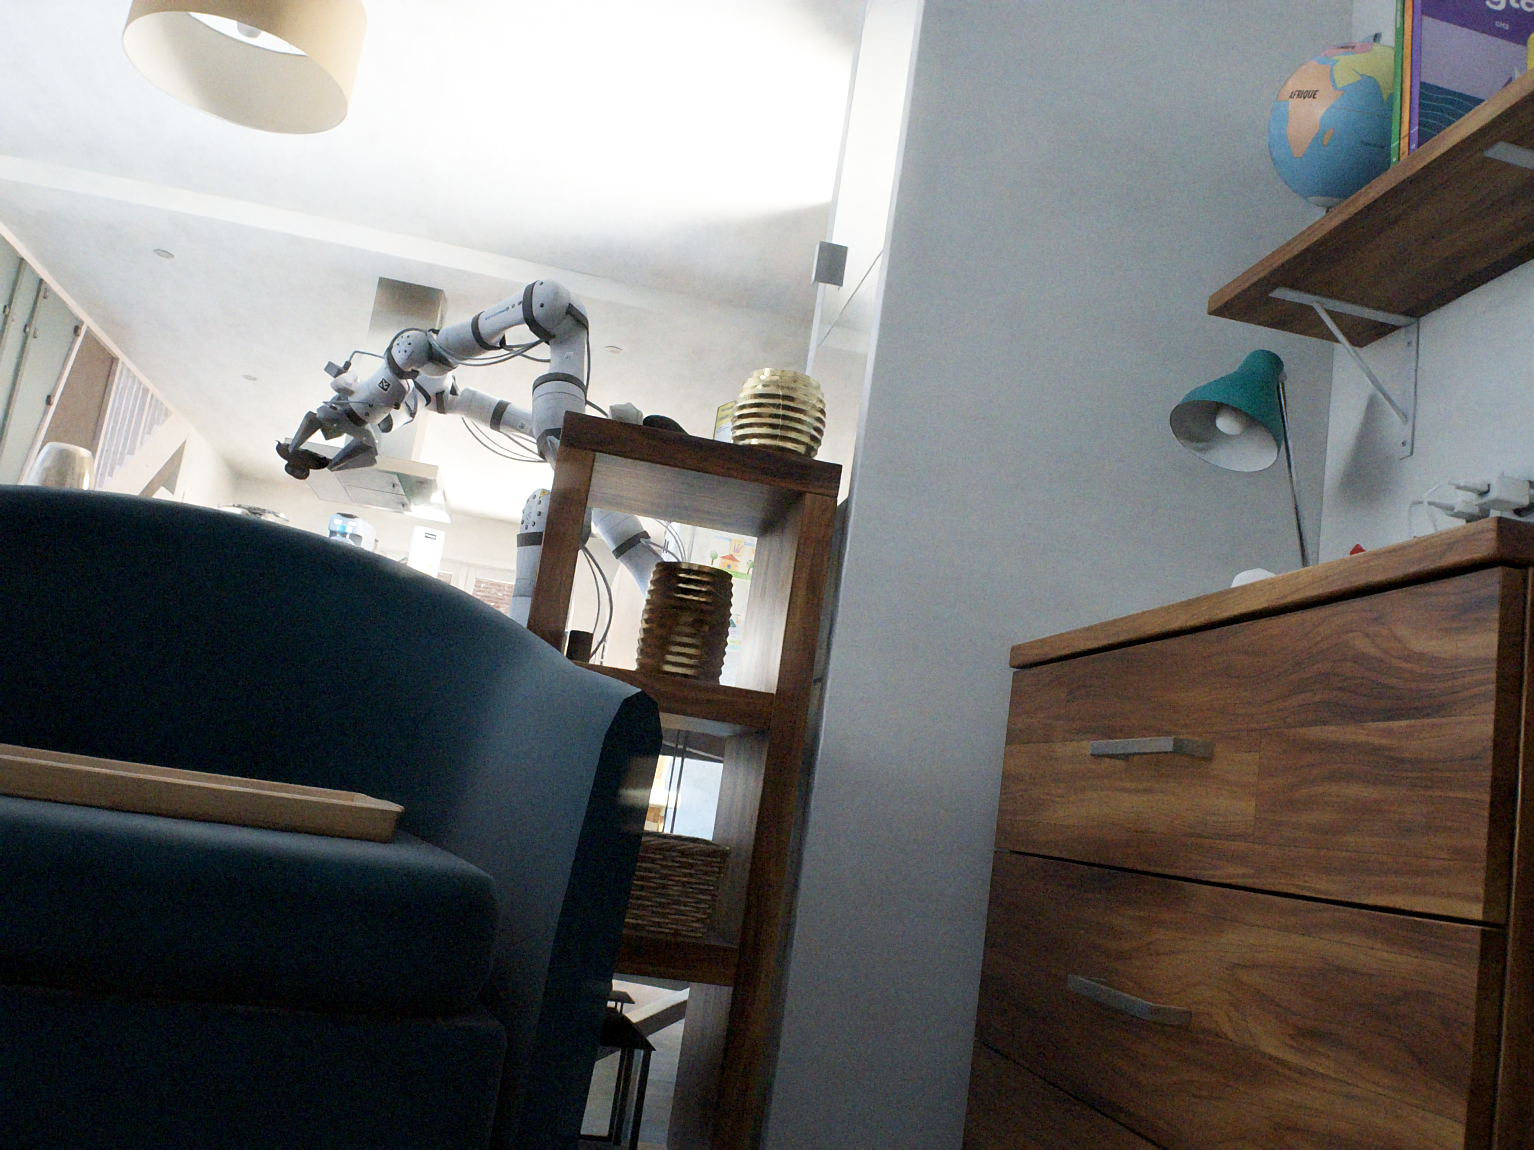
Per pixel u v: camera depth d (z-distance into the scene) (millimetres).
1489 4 1314
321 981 855
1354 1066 823
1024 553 1617
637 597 9176
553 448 2165
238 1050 835
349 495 5766
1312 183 1546
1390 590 889
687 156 4151
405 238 5105
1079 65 1728
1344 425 1679
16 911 784
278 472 10004
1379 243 1395
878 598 1576
